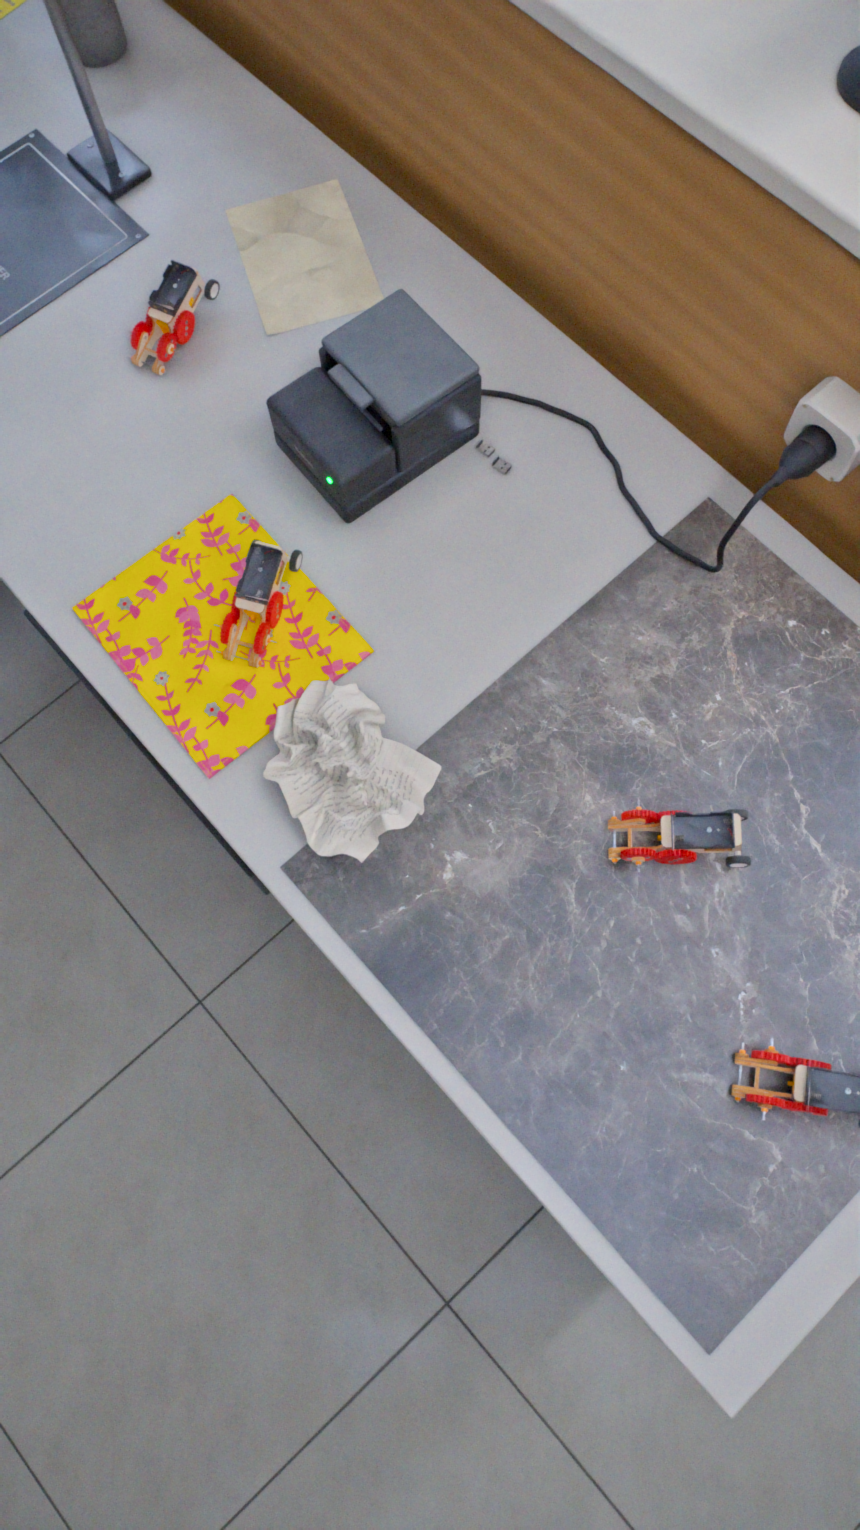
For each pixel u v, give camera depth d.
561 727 1.094
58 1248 1.635
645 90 0.937
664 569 1.150
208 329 1.272
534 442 1.209
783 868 1.041
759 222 0.953
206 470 1.207
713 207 0.983
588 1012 1.001
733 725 1.090
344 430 1.120
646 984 1.008
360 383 1.101
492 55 1.074
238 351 1.260
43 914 1.805
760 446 1.167
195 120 1.384
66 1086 1.713
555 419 1.218
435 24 1.109
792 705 1.096
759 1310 0.918
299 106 1.434
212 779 1.087
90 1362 1.583
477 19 1.055
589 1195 0.949
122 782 1.879
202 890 1.812
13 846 1.845
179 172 1.355
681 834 1.006
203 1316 1.600
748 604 1.134
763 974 1.009
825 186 0.875
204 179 1.350
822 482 1.127
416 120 1.250
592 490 1.187
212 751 1.093
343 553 1.168
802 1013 0.996
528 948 1.022
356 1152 1.671
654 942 1.021
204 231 1.322
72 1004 1.755
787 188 0.891
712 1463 1.522
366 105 1.309
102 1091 1.709
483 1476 1.523
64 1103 1.705
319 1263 1.620
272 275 1.296
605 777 1.076
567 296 1.257
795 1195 0.945
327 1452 1.538
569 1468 1.524
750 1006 0.999
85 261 1.309
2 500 1.201
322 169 1.351
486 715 1.100
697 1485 1.513
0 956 1.784
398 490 1.193
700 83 0.916
